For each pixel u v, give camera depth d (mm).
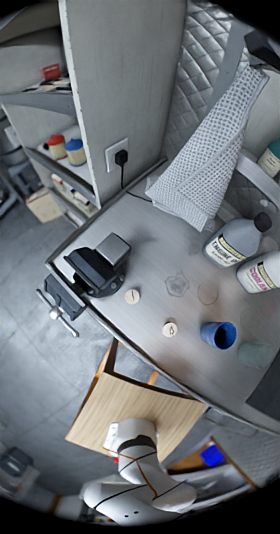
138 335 420
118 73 195
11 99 310
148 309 441
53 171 635
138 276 469
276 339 391
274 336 395
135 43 131
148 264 479
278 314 419
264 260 339
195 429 892
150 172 582
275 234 455
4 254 1410
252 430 515
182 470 640
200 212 388
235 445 489
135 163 531
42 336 1194
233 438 583
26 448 722
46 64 331
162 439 348
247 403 319
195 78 249
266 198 400
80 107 224
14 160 1128
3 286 1314
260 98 171
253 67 66
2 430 776
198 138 259
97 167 405
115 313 438
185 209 457
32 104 287
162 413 392
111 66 171
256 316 424
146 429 334
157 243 498
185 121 411
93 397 415
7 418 865
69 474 606
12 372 1068
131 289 443
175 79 288
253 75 80
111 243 391
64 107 244
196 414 382
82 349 1174
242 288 454
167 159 606
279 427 218
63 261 481
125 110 302
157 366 383
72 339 1197
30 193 1495
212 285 459
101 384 432
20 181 1289
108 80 201
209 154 272
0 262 1383
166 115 420
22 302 1276
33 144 689
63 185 975
